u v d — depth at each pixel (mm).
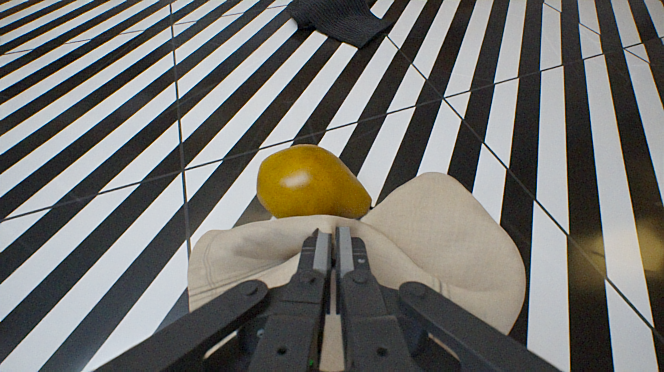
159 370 56
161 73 307
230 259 173
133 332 164
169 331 66
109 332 164
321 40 346
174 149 244
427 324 72
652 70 309
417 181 198
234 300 76
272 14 384
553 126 260
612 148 244
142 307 172
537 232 199
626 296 175
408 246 181
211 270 177
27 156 240
